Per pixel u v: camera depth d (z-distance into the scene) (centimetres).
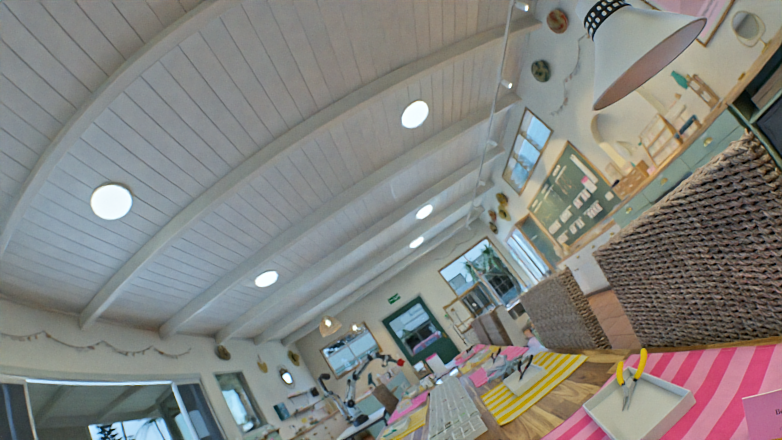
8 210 82.4
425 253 732.3
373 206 396.8
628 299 53.0
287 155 214.1
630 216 244.2
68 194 118.1
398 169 330.1
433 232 643.8
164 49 98.8
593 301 382.3
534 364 92.7
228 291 310.3
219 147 185.6
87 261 161.3
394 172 329.3
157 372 253.1
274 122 200.4
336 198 326.3
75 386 182.1
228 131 180.5
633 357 48.9
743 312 24.7
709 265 30.6
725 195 24.5
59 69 70.4
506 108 349.5
